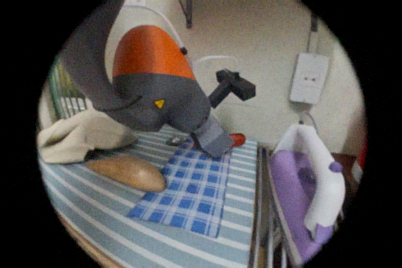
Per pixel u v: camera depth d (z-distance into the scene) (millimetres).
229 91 307
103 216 223
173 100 221
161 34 199
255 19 350
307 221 175
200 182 301
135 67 185
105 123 371
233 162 365
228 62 423
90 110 431
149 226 215
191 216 232
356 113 349
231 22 372
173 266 166
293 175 254
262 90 424
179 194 273
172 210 241
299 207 205
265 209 621
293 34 335
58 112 1264
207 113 290
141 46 183
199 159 371
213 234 206
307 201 201
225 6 358
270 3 319
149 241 194
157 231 209
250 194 276
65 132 386
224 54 417
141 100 197
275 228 599
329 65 333
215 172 329
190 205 251
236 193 279
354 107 346
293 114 421
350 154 401
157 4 409
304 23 312
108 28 127
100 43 128
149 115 207
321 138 419
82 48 116
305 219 180
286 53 361
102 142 363
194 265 169
